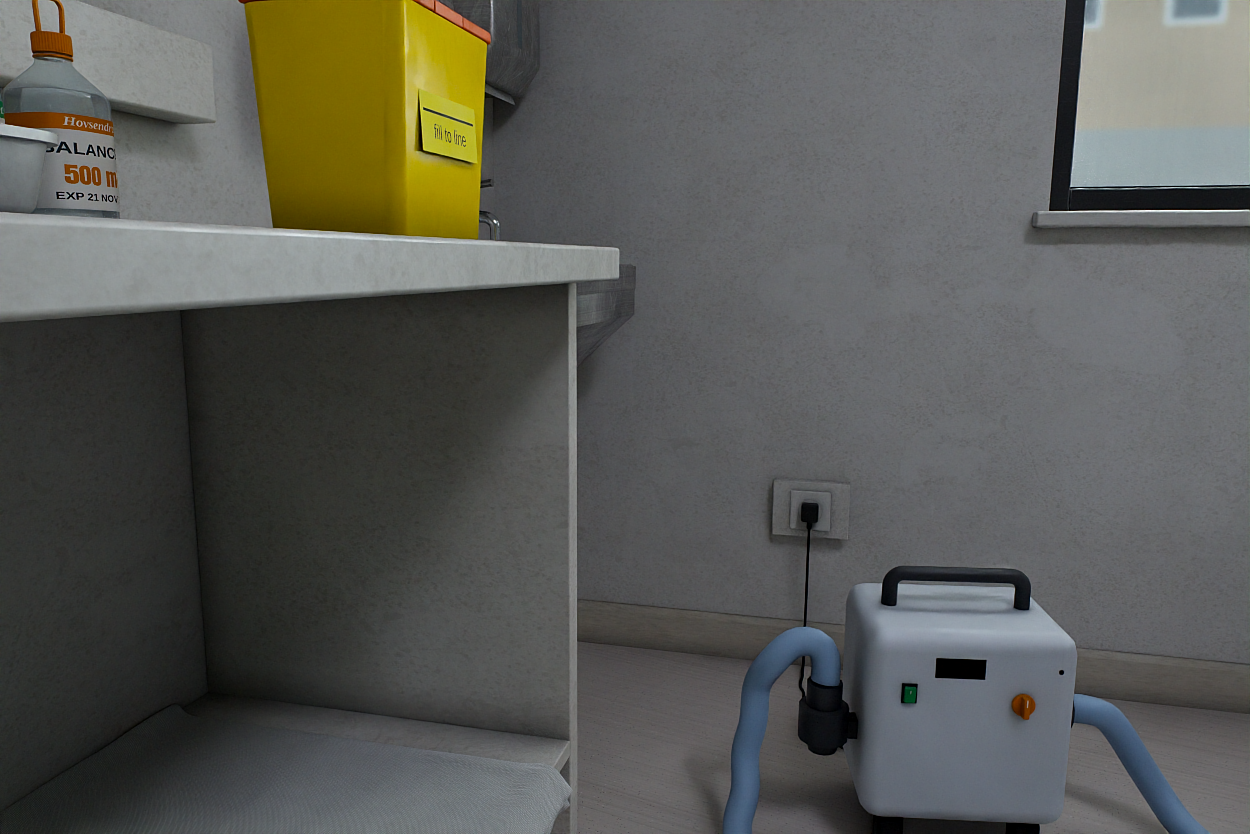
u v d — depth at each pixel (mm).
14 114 775
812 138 1923
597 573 2197
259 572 1193
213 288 398
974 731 1368
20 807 954
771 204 1964
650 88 1986
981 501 1958
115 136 1049
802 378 2007
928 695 1364
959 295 1903
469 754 1090
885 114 1881
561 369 1050
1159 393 1842
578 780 1628
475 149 936
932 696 1364
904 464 1984
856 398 1986
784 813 1535
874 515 2017
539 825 976
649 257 2045
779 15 1900
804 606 2052
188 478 1190
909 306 1930
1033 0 1785
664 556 2149
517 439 1077
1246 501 1836
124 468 1086
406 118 803
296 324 1122
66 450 1005
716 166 1979
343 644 1180
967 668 1352
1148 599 1909
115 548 1079
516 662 1124
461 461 1099
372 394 1113
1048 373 1886
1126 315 1834
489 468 1091
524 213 2098
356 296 512
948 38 1831
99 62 960
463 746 1107
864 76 1879
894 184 1899
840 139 1910
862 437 1996
